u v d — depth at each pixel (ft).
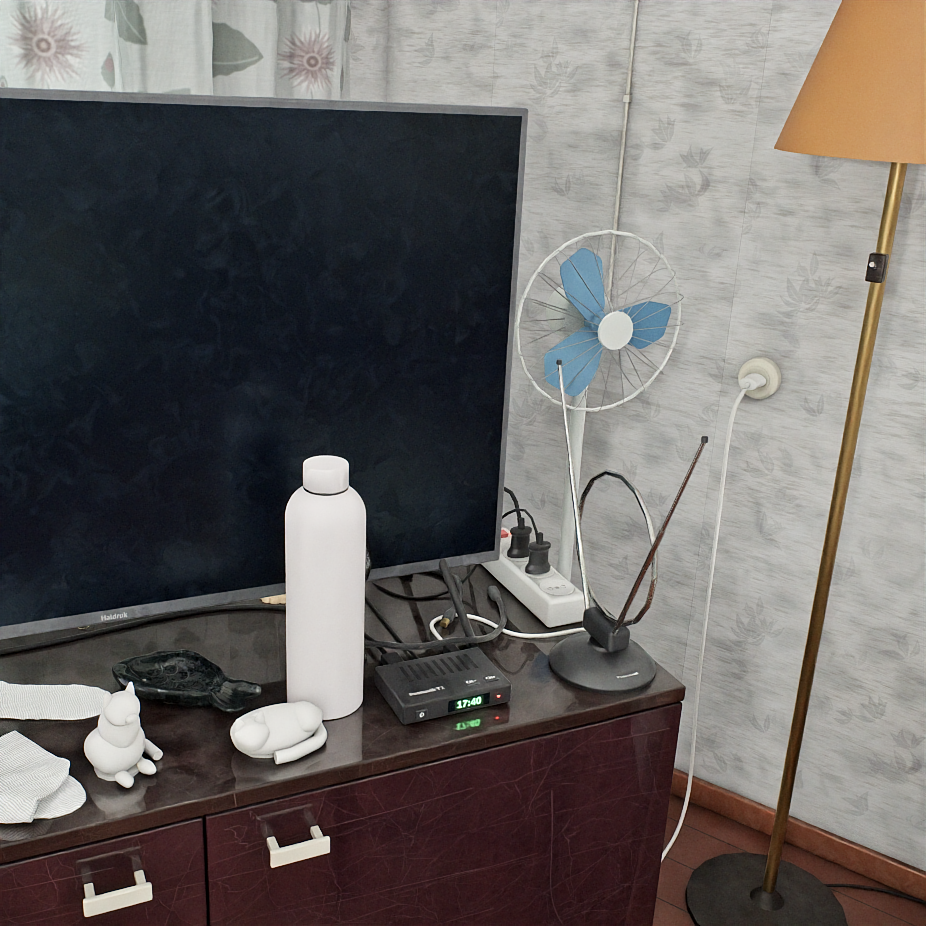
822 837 6.699
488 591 4.717
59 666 4.011
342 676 3.723
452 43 6.813
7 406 3.508
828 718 6.525
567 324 5.913
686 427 6.568
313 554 3.542
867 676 6.313
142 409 3.702
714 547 6.232
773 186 5.895
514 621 4.517
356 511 3.568
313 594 3.593
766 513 6.413
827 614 6.356
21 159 3.287
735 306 6.194
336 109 3.647
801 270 5.925
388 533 4.291
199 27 5.137
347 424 4.055
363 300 3.917
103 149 3.376
